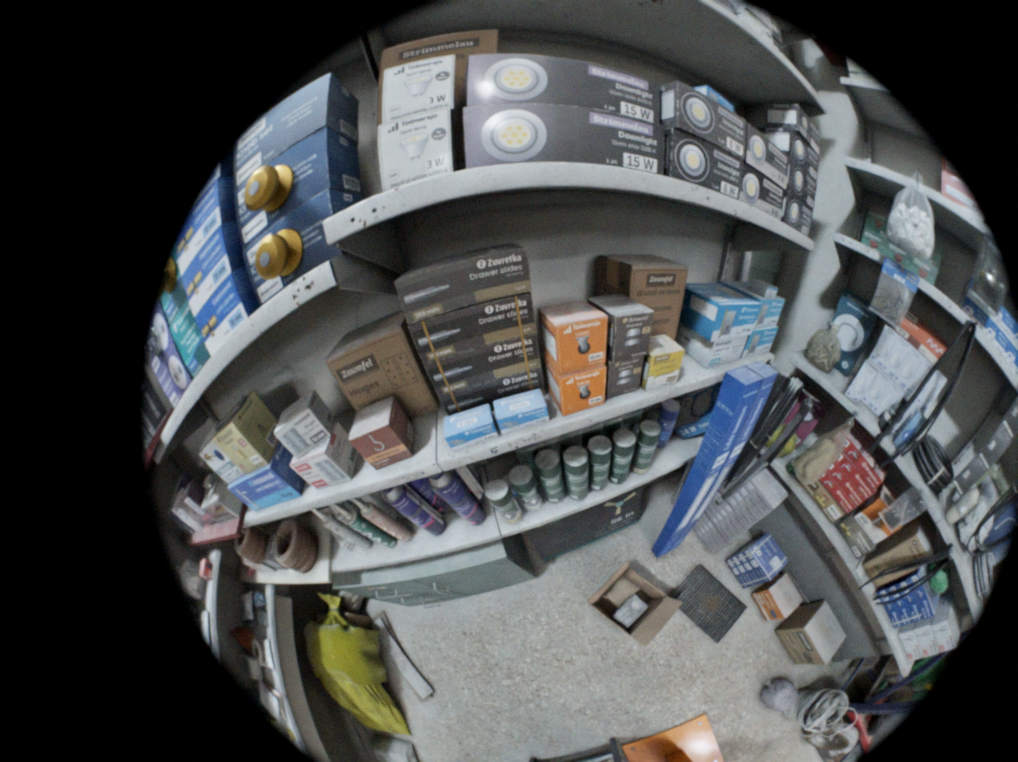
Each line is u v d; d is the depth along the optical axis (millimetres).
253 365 231
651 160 200
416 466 361
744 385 508
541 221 424
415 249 352
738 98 199
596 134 161
